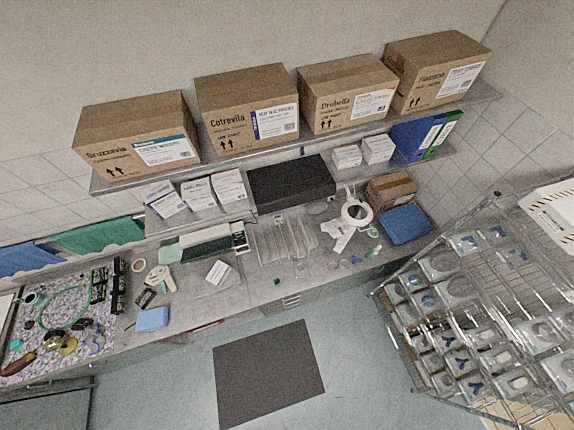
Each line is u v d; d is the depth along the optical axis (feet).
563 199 2.443
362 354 6.906
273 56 2.960
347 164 4.319
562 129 3.099
